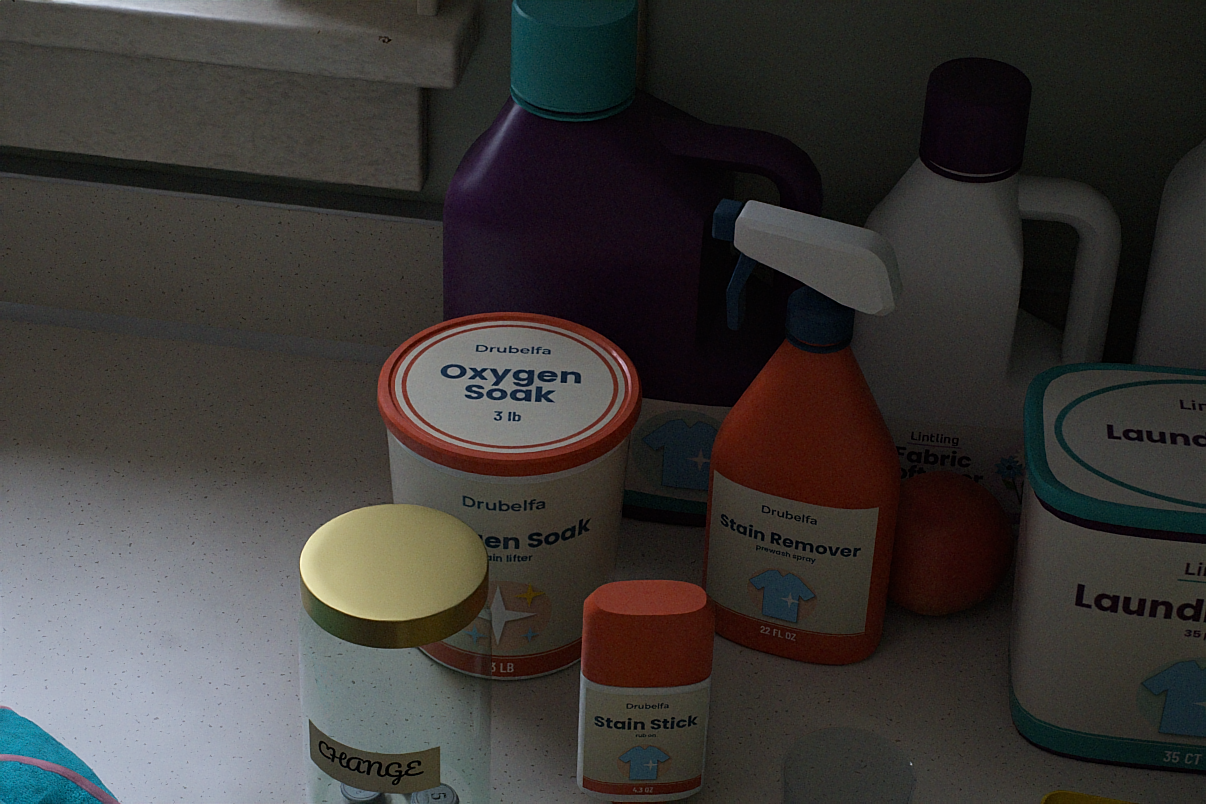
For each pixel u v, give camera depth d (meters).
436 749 1.200
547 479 1.267
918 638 1.389
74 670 1.346
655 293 1.373
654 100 1.401
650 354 1.396
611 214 1.359
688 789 1.263
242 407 1.540
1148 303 1.376
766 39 1.447
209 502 1.465
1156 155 1.451
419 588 1.171
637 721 1.232
